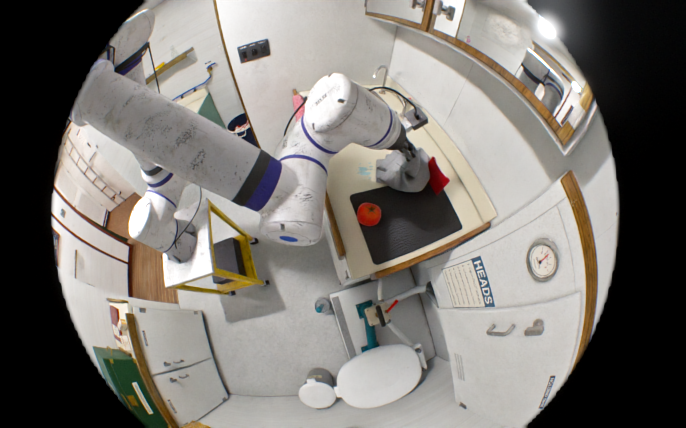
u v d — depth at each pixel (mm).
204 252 594
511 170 338
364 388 546
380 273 402
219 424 308
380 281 897
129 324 286
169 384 300
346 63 686
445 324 489
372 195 517
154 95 100
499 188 403
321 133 265
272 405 667
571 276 78
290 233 246
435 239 463
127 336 251
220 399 581
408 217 490
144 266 1122
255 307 1115
